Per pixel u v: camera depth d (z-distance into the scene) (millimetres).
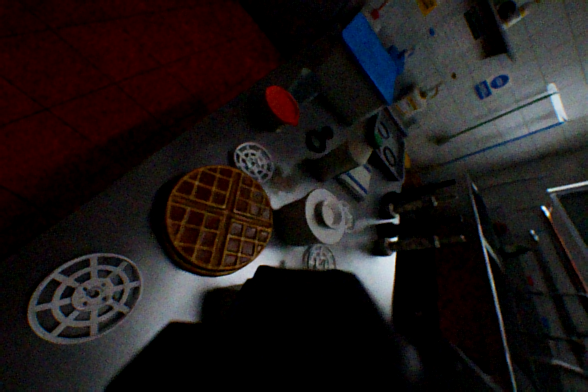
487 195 2398
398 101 2134
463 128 2346
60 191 834
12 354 187
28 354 192
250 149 432
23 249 208
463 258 1620
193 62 1437
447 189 2178
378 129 912
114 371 221
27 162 802
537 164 2234
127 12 1247
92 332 213
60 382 198
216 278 313
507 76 1903
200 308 288
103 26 1135
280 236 412
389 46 2096
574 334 1324
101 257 242
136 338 240
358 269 533
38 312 202
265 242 343
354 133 763
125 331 236
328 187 561
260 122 470
